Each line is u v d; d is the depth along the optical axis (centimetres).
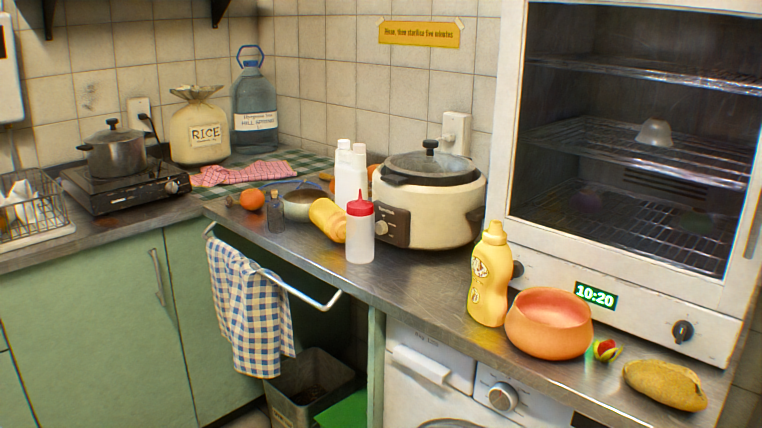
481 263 80.6
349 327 198.2
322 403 150.6
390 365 103.5
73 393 121.5
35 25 137.0
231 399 162.8
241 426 171.0
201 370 151.0
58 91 147.7
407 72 148.2
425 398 98.3
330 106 175.8
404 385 101.9
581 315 79.1
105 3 150.7
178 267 136.8
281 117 197.7
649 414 62.0
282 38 185.3
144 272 129.5
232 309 118.0
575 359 74.0
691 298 69.2
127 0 155.6
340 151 124.5
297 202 133.2
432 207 102.4
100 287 121.3
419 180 104.0
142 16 160.9
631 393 66.2
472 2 127.0
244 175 152.6
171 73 174.3
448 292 93.4
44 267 109.6
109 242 120.4
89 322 121.0
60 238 112.5
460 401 91.6
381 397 107.9
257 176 153.5
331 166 169.9
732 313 65.2
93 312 121.3
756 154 59.0
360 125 167.7
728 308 65.5
